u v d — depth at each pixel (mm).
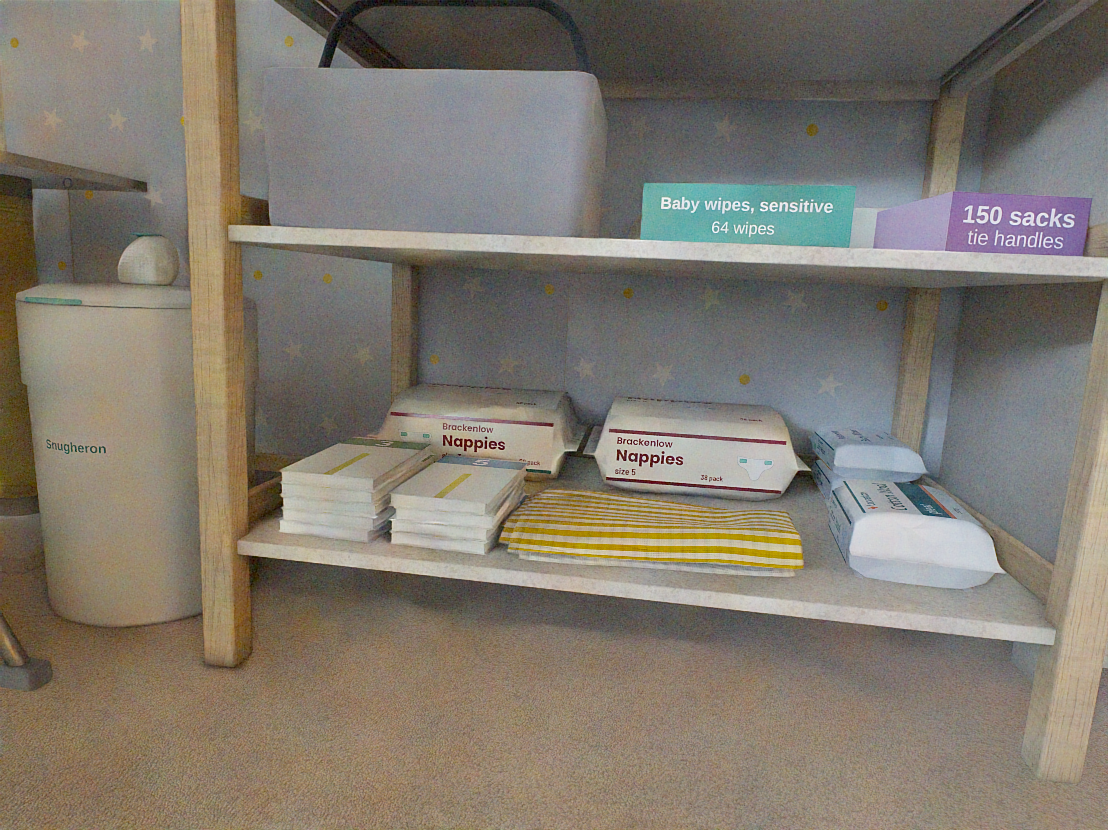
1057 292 816
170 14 1228
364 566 727
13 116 1305
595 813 574
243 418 740
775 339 1154
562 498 848
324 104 684
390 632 856
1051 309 826
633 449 962
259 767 609
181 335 799
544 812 572
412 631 861
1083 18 805
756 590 681
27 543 1018
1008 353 924
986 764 661
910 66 947
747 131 1111
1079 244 605
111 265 1321
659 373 1192
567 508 807
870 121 1082
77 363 766
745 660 831
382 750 639
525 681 763
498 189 678
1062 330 800
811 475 1141
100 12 1247
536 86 656
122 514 806
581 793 596
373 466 796
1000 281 742
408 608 922
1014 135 953
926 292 1059
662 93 1083
